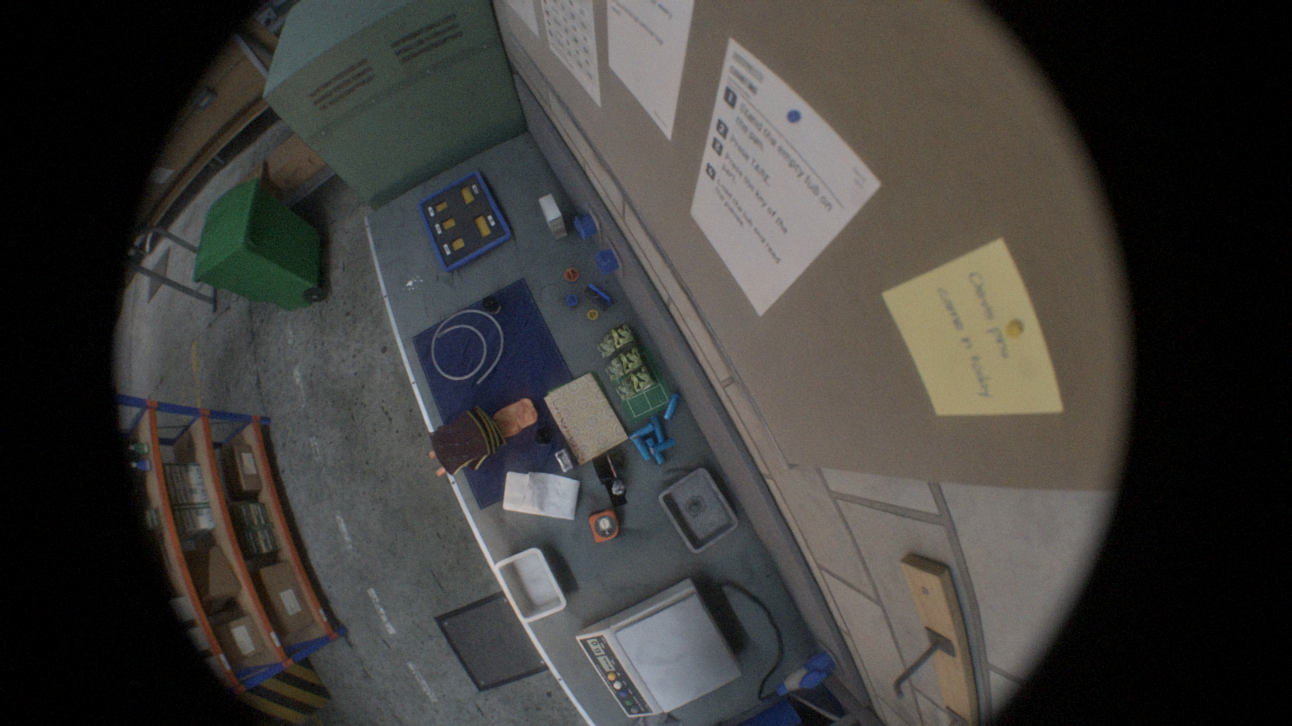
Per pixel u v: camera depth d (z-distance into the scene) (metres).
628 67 0.329
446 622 1.598
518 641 1.587
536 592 0.840
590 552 0.866
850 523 0.400
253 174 1.665
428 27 0.689
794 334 0.320
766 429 0.488
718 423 0.725
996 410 0.143
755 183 0.260
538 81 0.748
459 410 0.937
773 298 0.322
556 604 0.799
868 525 0.358
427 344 0.974
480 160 1.106
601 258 0.825
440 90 0.897
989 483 0.161
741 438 0.690
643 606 0.795
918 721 0.344
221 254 1.201
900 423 0.230
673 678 0.714
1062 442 0.104
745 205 0.289
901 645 0.360
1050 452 0.113
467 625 1.599
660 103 0.318
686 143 0.321
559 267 1.021
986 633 0.191
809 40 0.143
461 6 0.681
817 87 0.160
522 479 0.897
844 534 0.428
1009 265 0.110
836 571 0.505
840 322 0.250
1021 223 0.096
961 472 0.183
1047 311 0.099
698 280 0.474
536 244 1.036
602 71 0.391
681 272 0.519
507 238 1.028
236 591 1.061
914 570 0.266
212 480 1.201
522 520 0.882
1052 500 0.123
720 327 0.483
